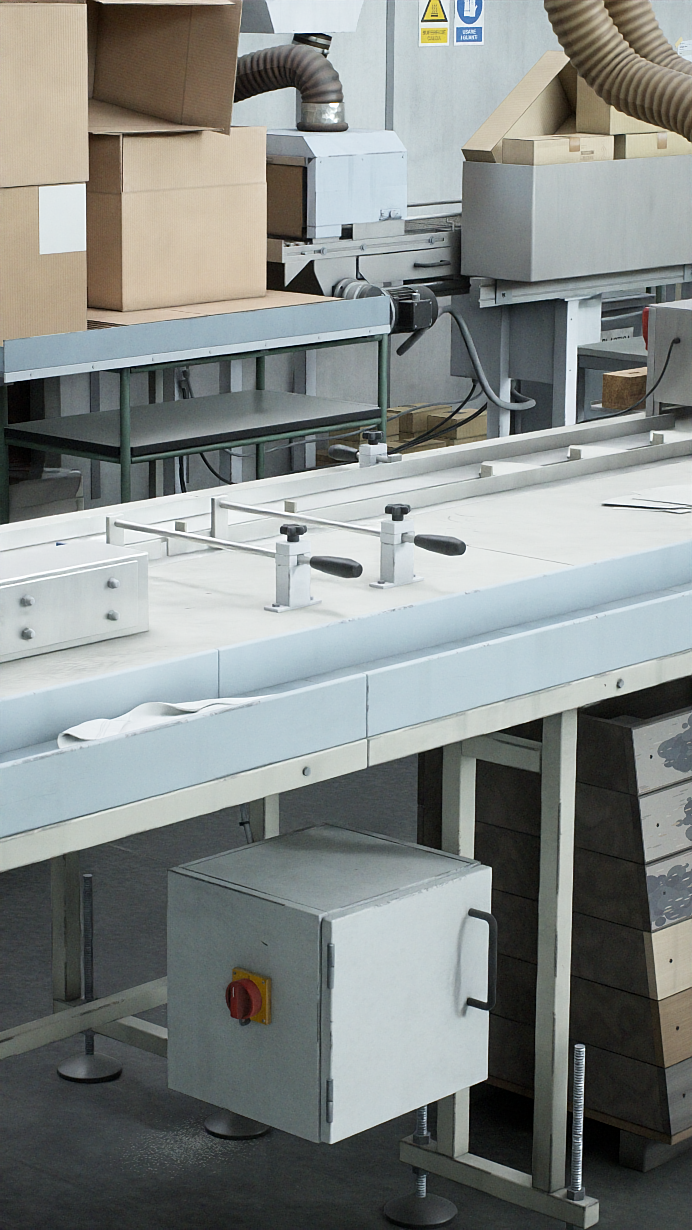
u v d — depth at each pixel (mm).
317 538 4659
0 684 3718
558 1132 4188
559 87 8564
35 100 6981
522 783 4601
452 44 10497
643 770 4456
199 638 3976
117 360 7178
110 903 5825
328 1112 3920
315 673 3959
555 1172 4197
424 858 4124
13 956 5514
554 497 5027
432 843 4751
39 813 3269
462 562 4486
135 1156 4606
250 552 4209
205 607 4164
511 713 3862
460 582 4343
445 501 4966
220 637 3983
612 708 5088
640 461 5352
